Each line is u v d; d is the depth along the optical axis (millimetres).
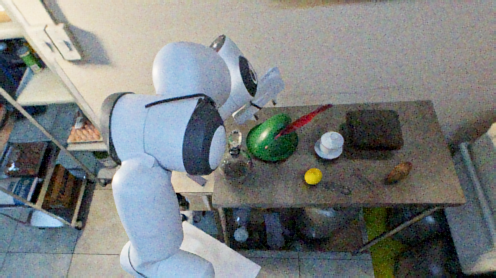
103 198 2188
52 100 1326
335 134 962
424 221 1474
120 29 945
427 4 828
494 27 883
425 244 1461
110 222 2094
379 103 1099
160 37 966
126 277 1908
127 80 1154
